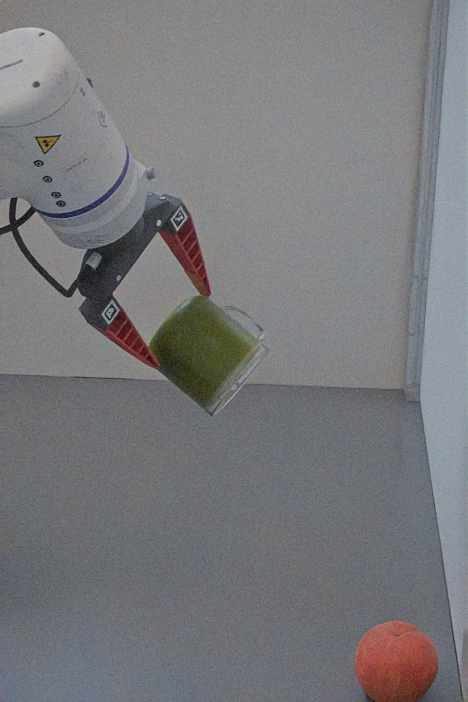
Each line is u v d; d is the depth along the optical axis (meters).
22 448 2.285
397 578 2.017
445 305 2.139
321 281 2.414
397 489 2.209
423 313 2.407
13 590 1.974
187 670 1.842
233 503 2.167
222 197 2.370
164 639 1.893
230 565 2.034
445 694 1.814
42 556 2.042
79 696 1.795
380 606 1.963
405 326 2.437
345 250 2.395
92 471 2.232
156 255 2.407
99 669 1.839
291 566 2.036
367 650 1.773
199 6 2.266
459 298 1.984
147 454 2.278
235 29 2.277
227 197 2.370
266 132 2.331
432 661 1.769
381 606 1.963
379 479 2.232
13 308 2.446
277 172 2.353
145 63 2.299
